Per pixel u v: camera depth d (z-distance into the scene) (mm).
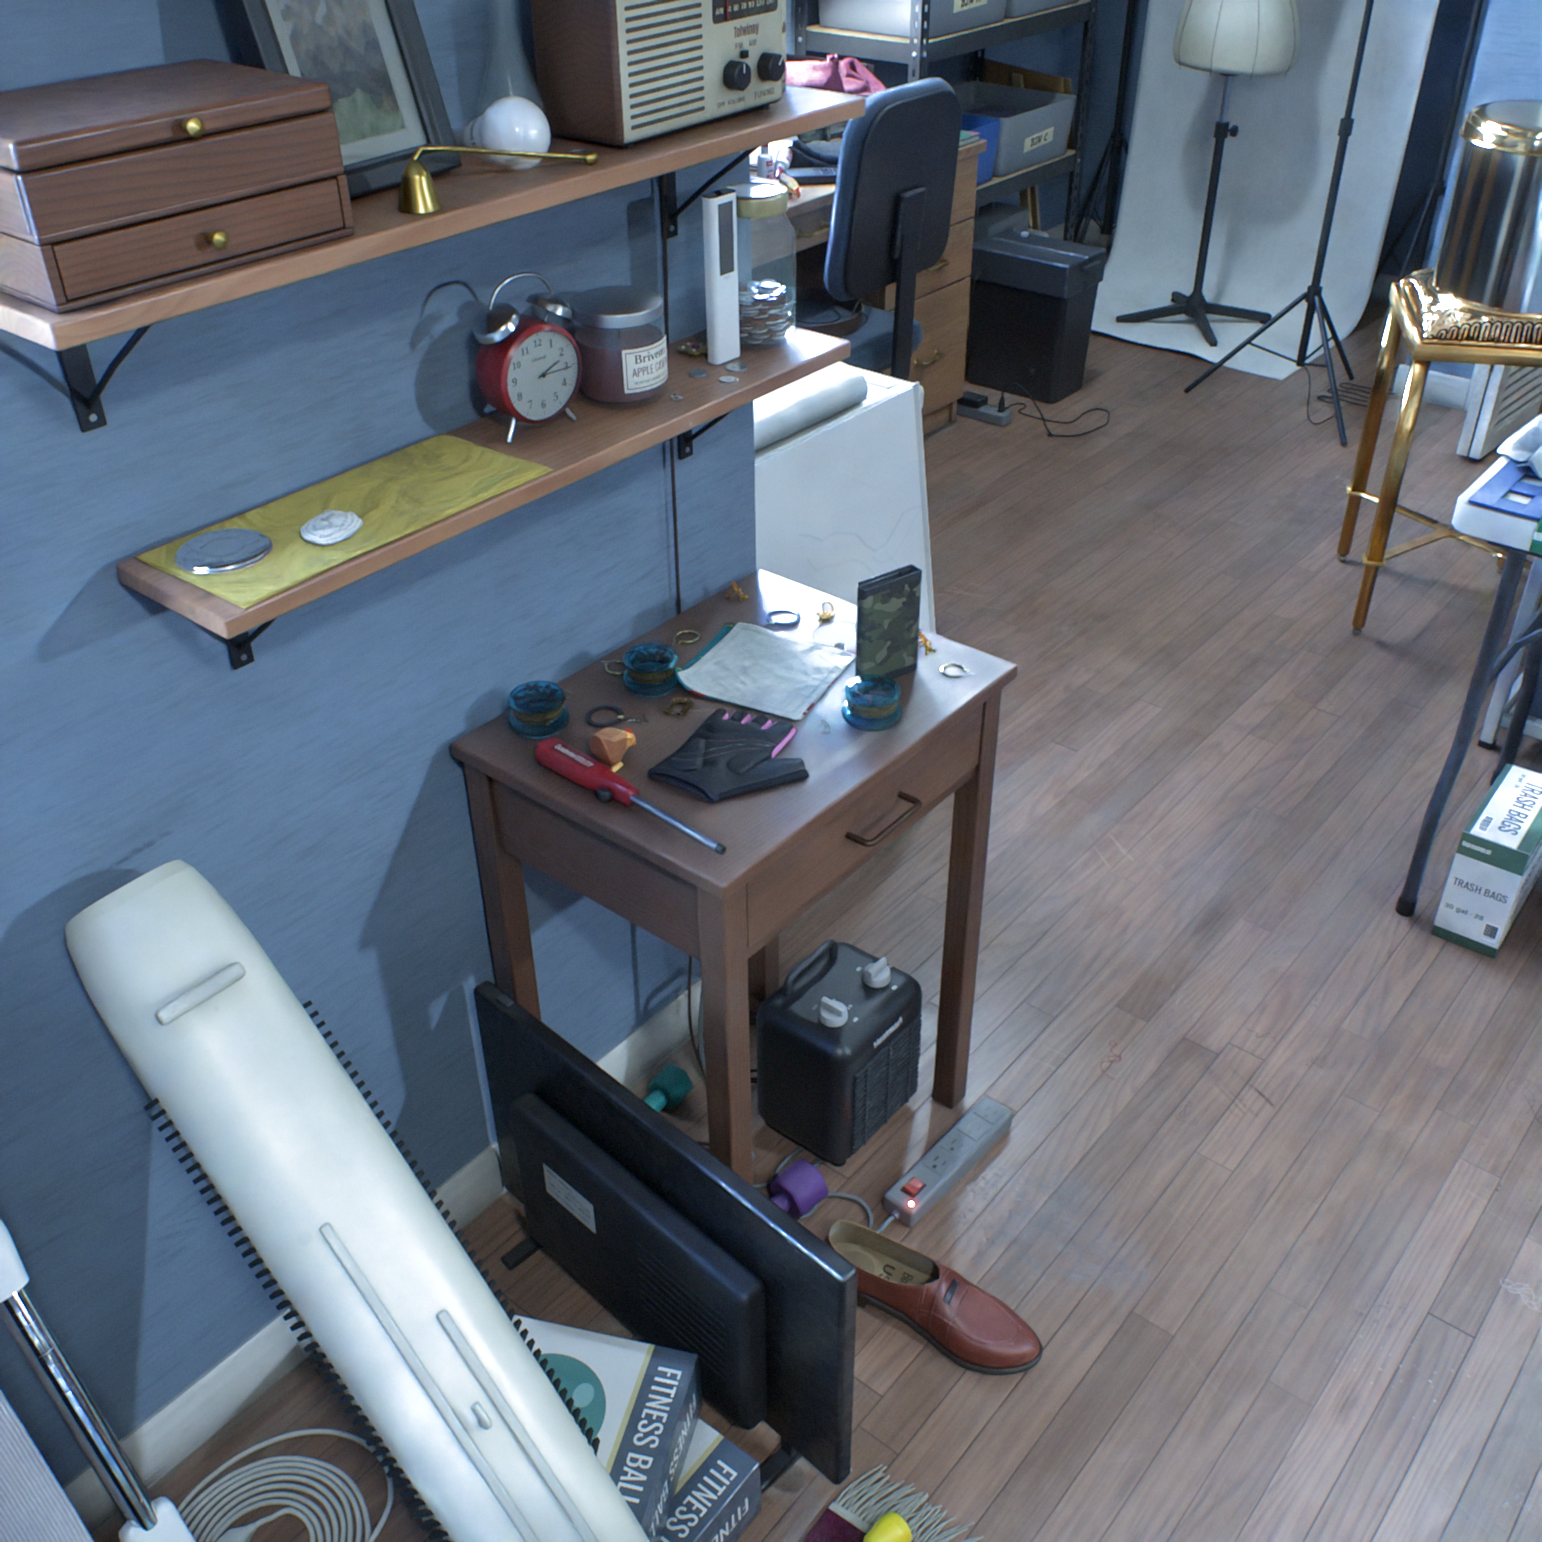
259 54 1152
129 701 1360
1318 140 4779
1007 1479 1724
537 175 1301
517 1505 1315
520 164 1296
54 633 1280
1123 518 3765
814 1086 2009
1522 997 2357
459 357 1510
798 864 1587
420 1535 1678
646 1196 1678
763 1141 2136
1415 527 3706
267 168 1083
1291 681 3127
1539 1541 1659
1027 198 4974
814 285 3903
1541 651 2599
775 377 1635
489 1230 2016
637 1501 1508
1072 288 4190
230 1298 1740
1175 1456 1745
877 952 2459
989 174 4396
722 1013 1583
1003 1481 1722
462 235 1460
